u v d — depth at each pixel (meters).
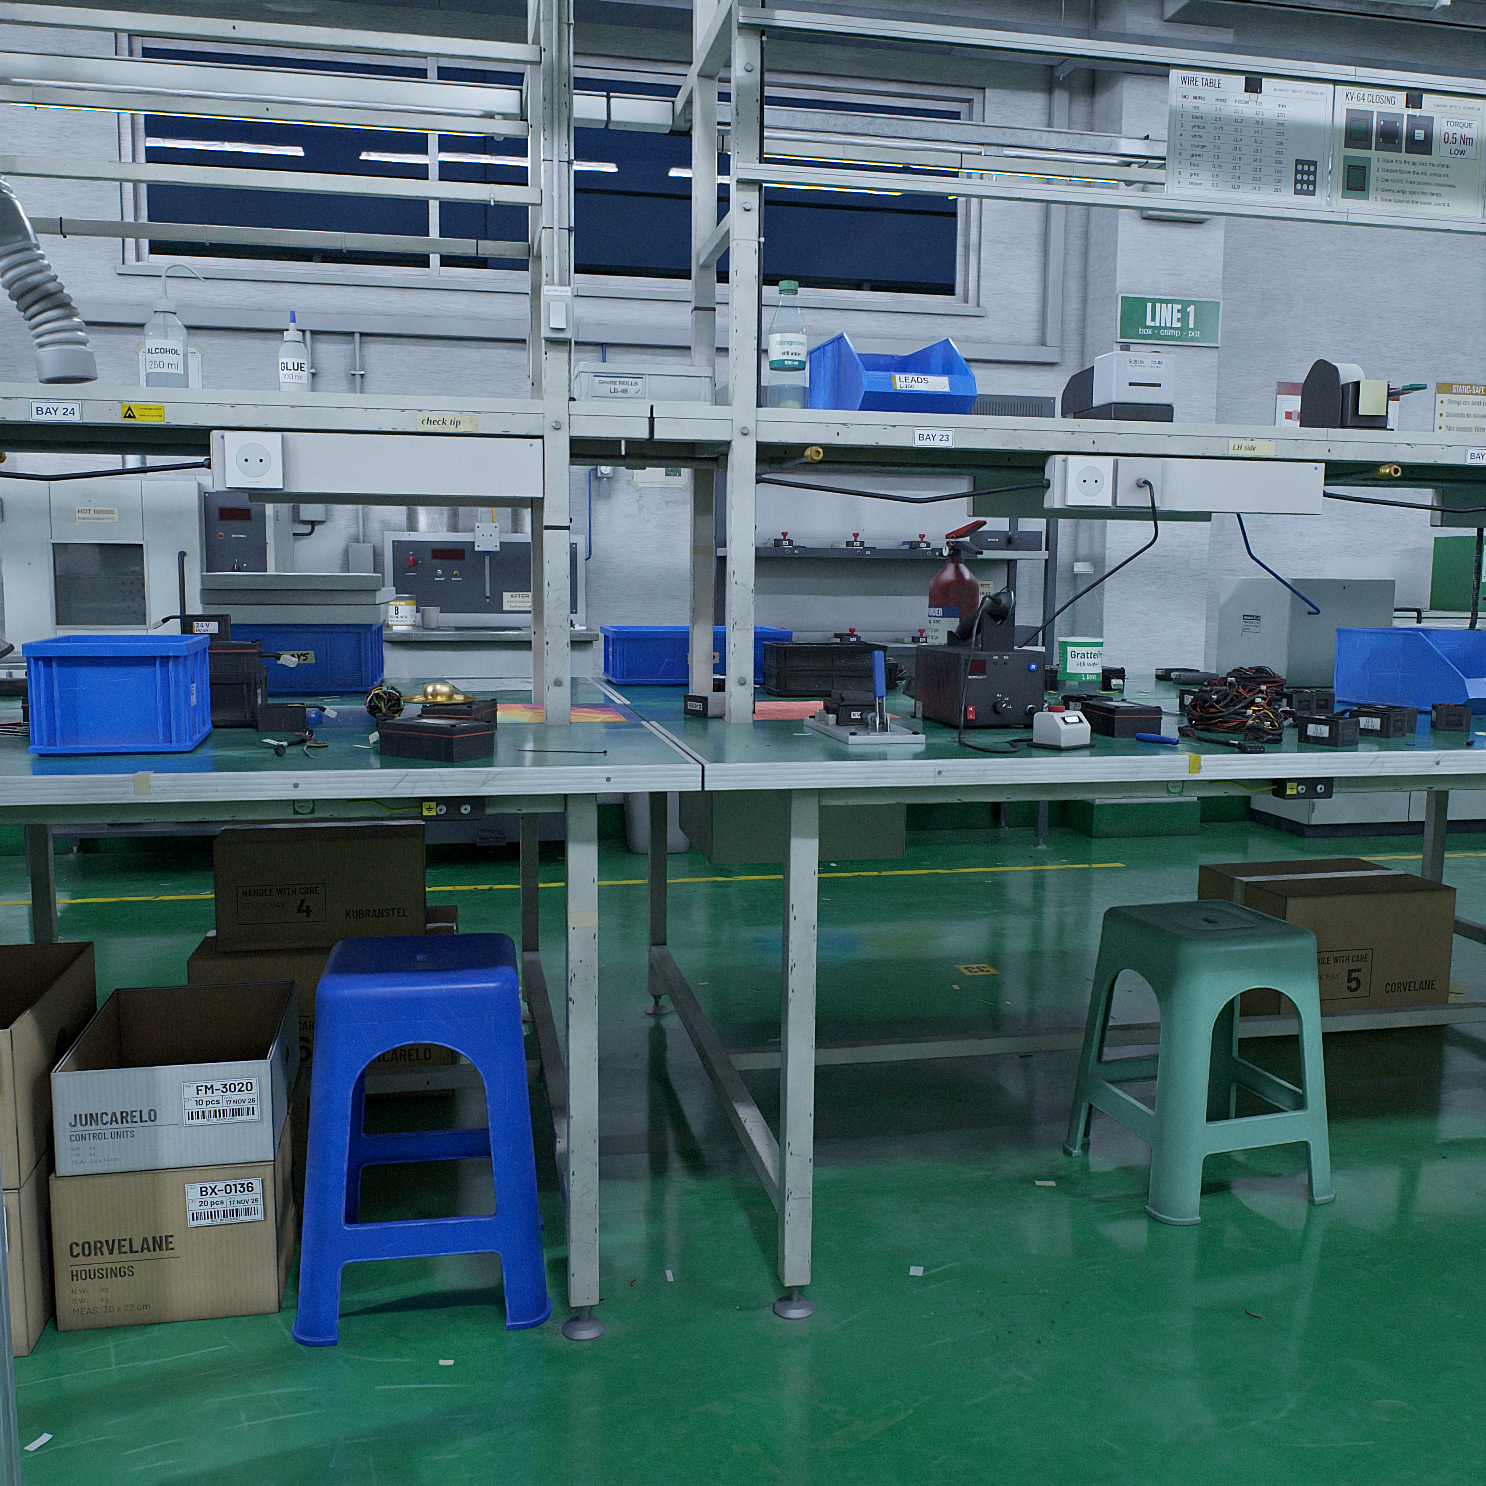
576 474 5.253
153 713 1.809
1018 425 2.311
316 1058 1.862
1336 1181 2.406
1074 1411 1.734
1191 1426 1.705
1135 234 5.304
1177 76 2.281
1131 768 1.895
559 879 4.716
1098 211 5.447
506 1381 1.787
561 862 4.992
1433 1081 2.891
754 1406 1.739
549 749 1.911
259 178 2.038
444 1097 2.753
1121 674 3.034
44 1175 1.905
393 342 5.062
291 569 4.973
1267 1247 2.166
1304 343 5.793
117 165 1.998
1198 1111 2.241
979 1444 1.667
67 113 4.755
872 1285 2.041
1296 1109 2.419
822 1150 2.519
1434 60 5.760
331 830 2.797
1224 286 5.690
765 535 5.377
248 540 4.496
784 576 5.412
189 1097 1.882
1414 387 2.410
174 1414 1.706
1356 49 5.683
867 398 2.289
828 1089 2.819
